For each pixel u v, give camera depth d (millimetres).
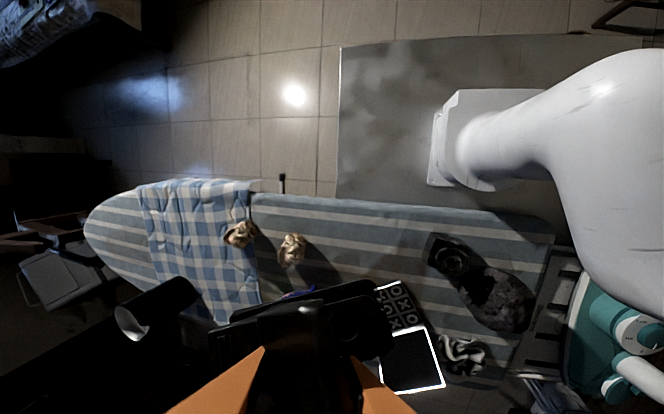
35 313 1691
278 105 1276
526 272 313
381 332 125
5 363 1473
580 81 104
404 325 383
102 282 1140
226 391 66
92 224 596
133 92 1567
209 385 67
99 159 1840
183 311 550
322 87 1185
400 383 317
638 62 81
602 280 121
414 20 995
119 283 1378
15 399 1327
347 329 137
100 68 1617
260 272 453
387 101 355
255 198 417
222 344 114
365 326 127
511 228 307
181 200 471
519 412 1237
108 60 1576
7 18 1152
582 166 108
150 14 1272
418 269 359
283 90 1248
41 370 1600
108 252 601
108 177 1852
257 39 1223
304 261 417
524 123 144
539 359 344
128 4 1050
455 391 1359
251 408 71
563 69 278
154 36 1268
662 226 87
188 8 1298
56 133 1969
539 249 302
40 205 1381
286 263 397
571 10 809
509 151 169
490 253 323
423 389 296
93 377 1635
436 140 329
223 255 471
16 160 1418
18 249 537
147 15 1256
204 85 1383
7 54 1324
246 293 476
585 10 792
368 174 390
